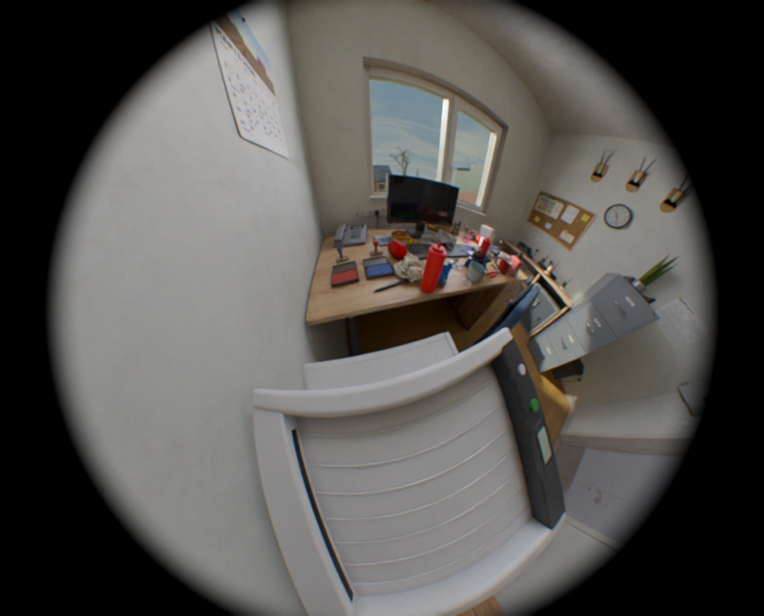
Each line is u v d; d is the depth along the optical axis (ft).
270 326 0.694
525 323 3.399
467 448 0.228
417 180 1.478
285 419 0.258
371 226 3.053
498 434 0.223
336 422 0.334
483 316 2.996
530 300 0.710
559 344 1.485
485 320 3.470
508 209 2.492
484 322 3.638
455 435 0.277
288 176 0.693
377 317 4.152
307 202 1.465
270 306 0.728
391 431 0.320
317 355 1.450
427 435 0.298
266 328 0.643
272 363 0.612
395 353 1.104
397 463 0.233
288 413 0.265
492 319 3.955
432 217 2.203
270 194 0.527
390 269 1.620
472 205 2.741
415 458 0.241
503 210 2.584
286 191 0.763
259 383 0.427
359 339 3.714
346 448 0.270
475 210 2.954
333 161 1.329
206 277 0.187
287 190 0.776
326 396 0.318
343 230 2.151
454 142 1.016
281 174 0.558
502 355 0.367
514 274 1.741
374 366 1.039
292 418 0.295
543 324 2.420
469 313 3.407
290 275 1.099
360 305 1.340
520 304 0.691
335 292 1.464
